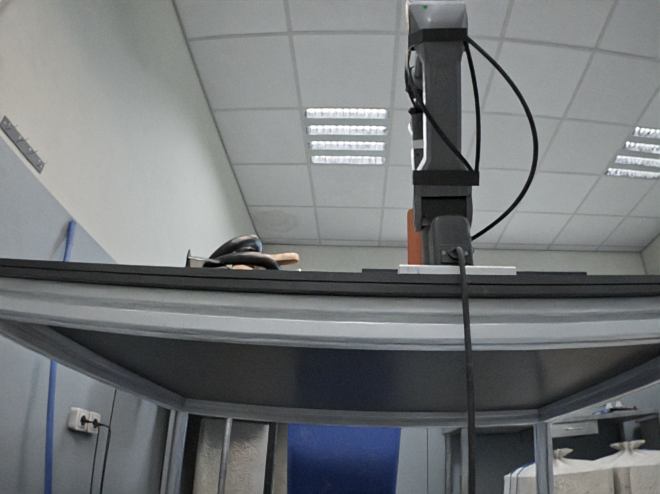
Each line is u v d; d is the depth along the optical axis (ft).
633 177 10.462
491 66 8.005
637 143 9.310
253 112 9.607
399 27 7.435
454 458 11.452
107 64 5.321
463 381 3.036
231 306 1.658
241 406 4.762
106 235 5.623
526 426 10.010
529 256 14.325
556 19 6.835
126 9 5.599
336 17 7.353
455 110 1.862
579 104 8.548
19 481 3.597
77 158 4.866
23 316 1.782
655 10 6.233
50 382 3.844
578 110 8.706
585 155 9.963
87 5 4.656
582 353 2.337
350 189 12.020
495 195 11.804
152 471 6.711
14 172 3.771
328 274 1.656
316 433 5.257
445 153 1.929
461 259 1.534
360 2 7.044
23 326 2.312
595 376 2.966
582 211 12.136
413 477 11.286
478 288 1.594
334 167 11.211
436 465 11.399
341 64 8.306
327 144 10.615
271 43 7.924
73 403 4.723
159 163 7.201
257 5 7.180
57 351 2.593
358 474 5.005
